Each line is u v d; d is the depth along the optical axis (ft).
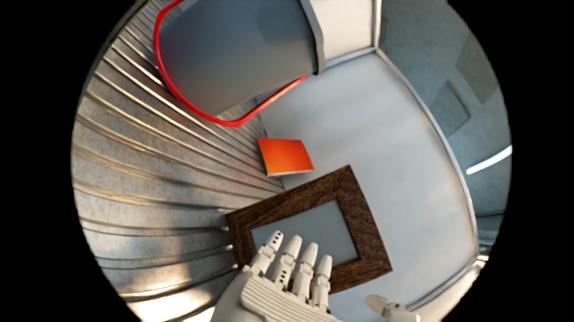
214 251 0.764
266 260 0.419
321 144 2.476
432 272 1.550
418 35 5.415
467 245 1.442
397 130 2.208
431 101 7.106
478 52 2.445
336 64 2.780
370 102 2.431
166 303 0.336
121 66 0.469
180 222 0.612
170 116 0.790
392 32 7.132
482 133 4.117
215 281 0.613
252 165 1.687
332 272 0.677
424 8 3.823
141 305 0.236
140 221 0.429
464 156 5.815
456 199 1.721
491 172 3.897
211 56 0.779
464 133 5.387
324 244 0.770
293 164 2.127
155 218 0.499
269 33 0.742
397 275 1.689
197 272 0.555
